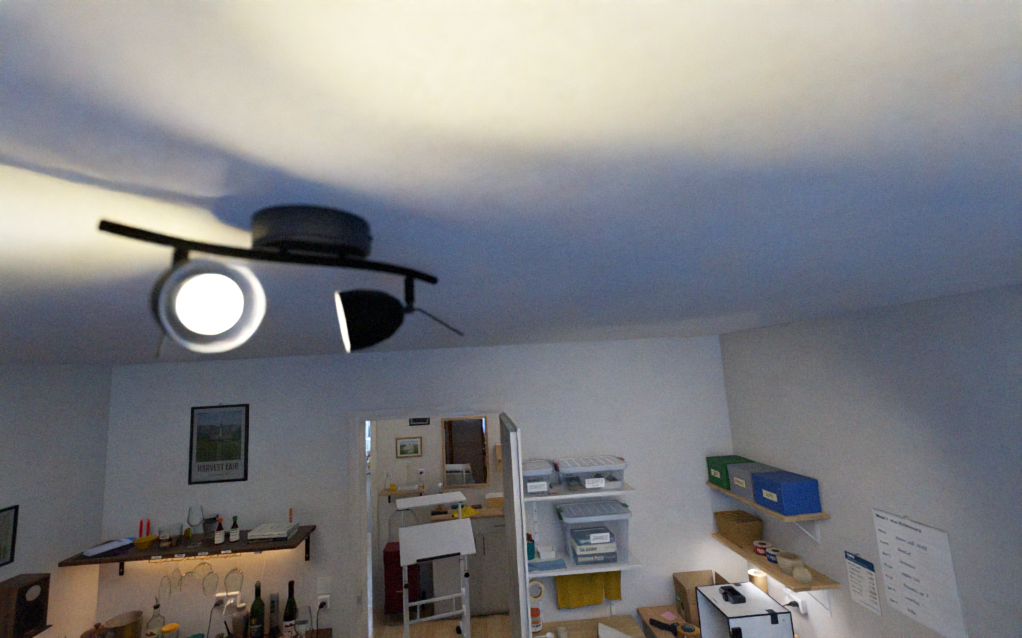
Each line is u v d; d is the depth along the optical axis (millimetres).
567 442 2813
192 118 301
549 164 397
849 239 712
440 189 437
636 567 2445
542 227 569
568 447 2809
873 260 883
